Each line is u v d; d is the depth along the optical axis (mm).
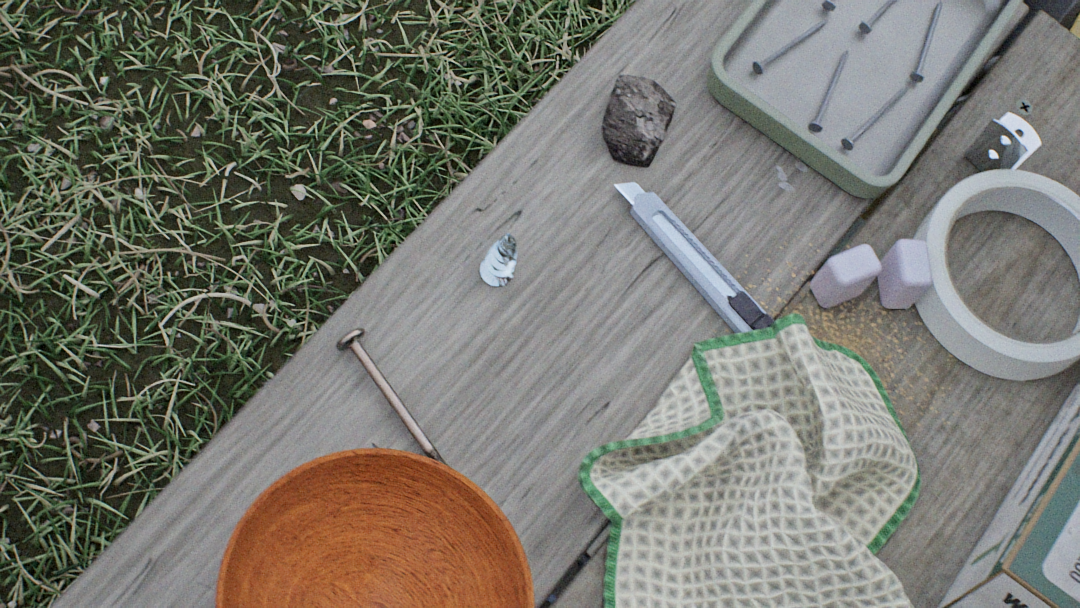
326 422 790
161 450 1472
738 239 863
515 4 1684
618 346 830
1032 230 898
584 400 817
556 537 791
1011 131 868
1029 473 828
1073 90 934
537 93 1662
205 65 1608
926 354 860
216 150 1578
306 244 1563
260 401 787
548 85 1649
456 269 829
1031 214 894
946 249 856
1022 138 915
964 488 838
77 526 1421
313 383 795
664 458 806
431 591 758
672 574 791
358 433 791
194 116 1587
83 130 1559
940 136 908
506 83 1648
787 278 860
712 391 803
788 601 774
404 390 802
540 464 802
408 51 1652
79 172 1545
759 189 875
